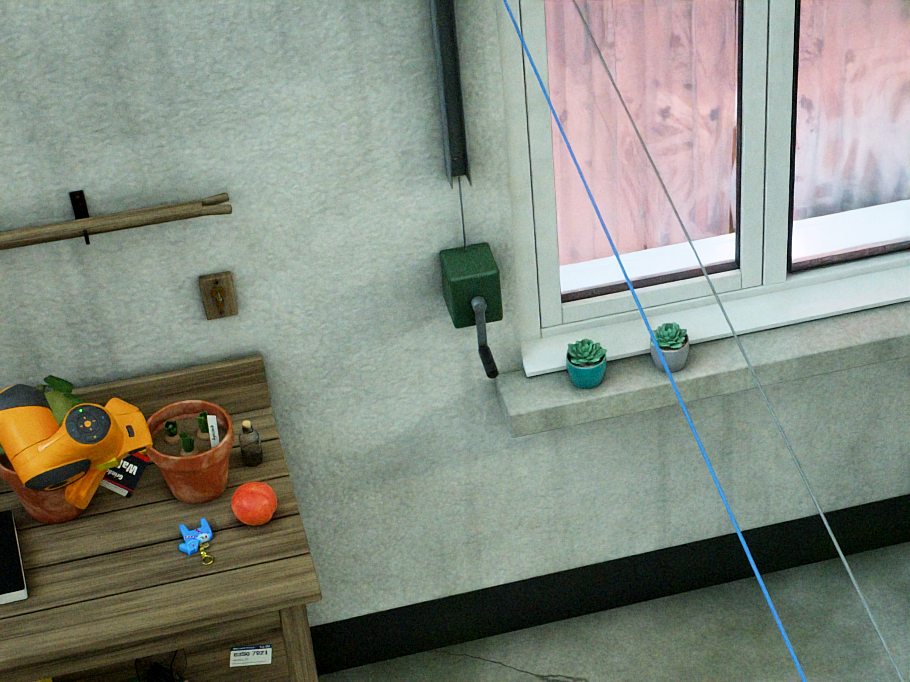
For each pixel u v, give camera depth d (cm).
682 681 544.7
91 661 444.8
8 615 442.1
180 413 462.9
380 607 536.1
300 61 434.0
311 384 485.9
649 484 536.5
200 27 423.2
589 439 521.0
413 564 530.1
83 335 460.2
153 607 443.9
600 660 548.8
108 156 435.1
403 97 446.0
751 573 567.4
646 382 498.4
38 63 418.4
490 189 466.6
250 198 450.6
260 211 453.3
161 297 459.8
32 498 451.7
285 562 452.5
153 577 449.3
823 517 252.0
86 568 450.7
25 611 442.8
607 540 544.6
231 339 471.8
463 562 534.7
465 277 466.8
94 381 468.4
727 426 531.7
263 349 475.9
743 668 547.8
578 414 496.7
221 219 451.8
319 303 472.5
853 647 553.0
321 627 533.9
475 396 502.0
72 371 465.2
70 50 418.5
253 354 476.0
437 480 515.0
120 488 428.3
